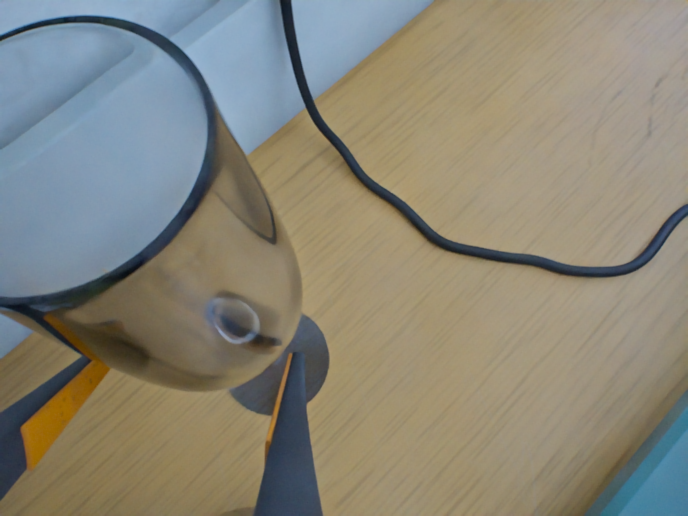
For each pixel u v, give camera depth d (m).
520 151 0.320
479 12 0.358
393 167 0.320
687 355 0.273
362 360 0.281
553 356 0.277
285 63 0.291
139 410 0.278
